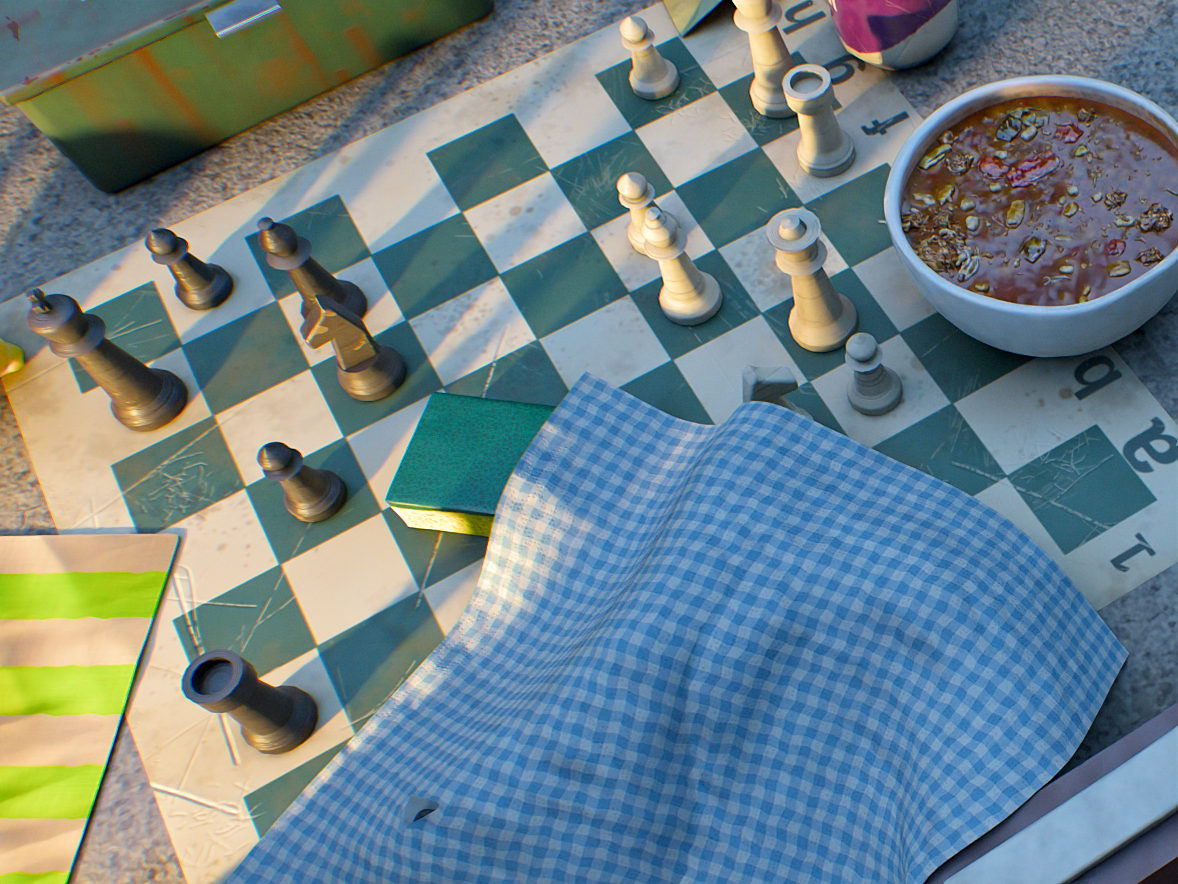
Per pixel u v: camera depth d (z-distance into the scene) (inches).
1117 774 19.45
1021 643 20.97
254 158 28.64
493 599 23.68
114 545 24.57
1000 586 21.33
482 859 20.66
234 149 28.77
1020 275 24.12
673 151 28.33
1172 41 29.26
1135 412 25.16
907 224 24.56
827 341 25.76
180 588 24.20
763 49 27.42
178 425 25.73
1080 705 21.12
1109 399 25.31
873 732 21.28
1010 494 24.49
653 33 28.20
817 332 25.66
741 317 26.40
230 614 23.94
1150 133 25.42
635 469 24.21
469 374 26.02
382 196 28.05
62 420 25.86
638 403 24.81
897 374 25.70
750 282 26.77
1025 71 29.02
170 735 22.97
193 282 26.50
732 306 26.53
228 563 24.39
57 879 21.91
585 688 20.42
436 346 26.34
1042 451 24.86
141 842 22.19
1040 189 24.92
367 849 21.13
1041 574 22.25
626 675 20.20
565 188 27.98
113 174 27.95
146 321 26.83
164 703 23.24
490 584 23.71
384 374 25.61
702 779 21.00
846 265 26.88
